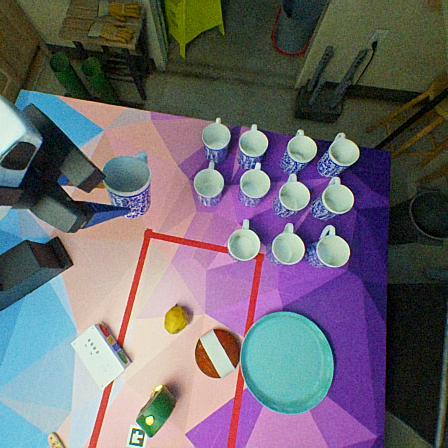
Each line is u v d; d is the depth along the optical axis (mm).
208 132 728
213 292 686
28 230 731
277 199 677
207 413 616
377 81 1670
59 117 824
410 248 1545
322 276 694
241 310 674
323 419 612
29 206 280
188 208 745
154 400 541
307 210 741
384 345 651
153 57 1776
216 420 612
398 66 1548
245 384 631
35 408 621
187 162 781
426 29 1327
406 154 1528
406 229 1316
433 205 1371
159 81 1859
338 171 716
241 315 671
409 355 716
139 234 726
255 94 1826
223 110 1794
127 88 1845
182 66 1890
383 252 710
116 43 1385
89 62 1453
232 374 636
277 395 619
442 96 1076
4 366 644
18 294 647
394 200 1622
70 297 684
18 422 614
